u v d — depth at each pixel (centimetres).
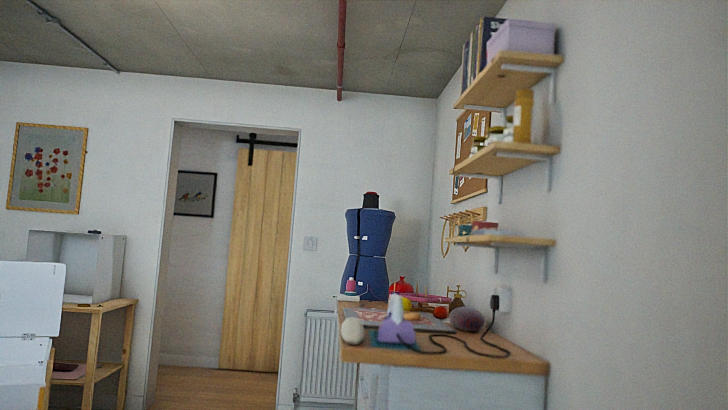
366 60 324.9
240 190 511.5
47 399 243.7
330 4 252.7
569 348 149.0
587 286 141.3
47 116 380.5
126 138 382.1
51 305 267.8
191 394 416.2
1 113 379.0
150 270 376.2
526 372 159.8
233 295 504.0
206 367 503.3
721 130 95.9
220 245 512.9
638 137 122.6
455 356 159.4
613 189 131.9
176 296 507.4
